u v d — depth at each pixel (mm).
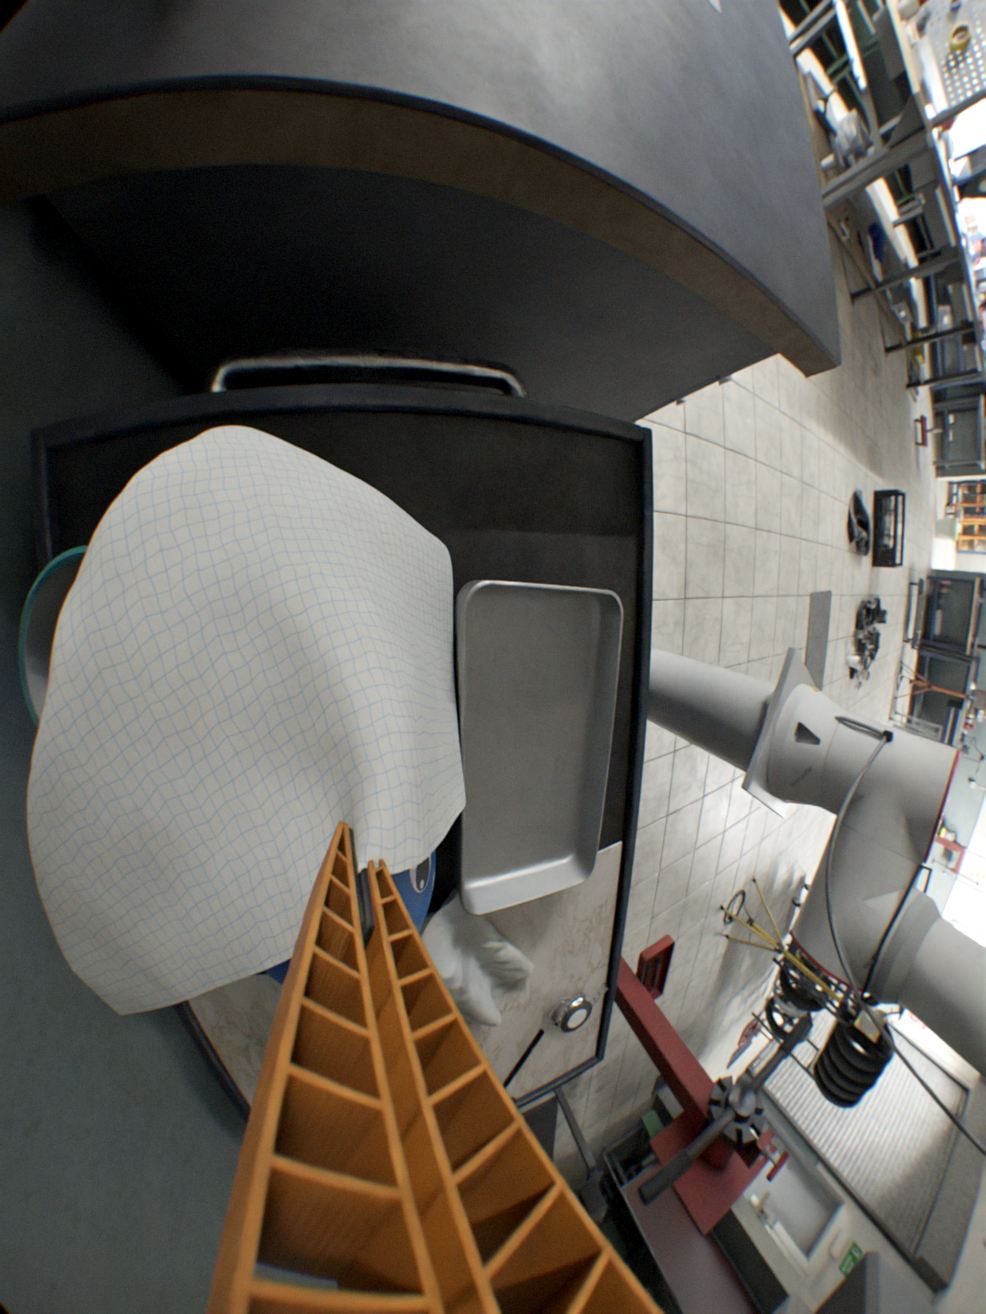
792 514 1705
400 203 172
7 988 82
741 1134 435
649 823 1580
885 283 1538
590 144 135
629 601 290
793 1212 2282
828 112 1155
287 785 102
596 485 260
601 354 369
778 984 3131
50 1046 96
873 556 2390
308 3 69
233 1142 228
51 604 82
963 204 994
